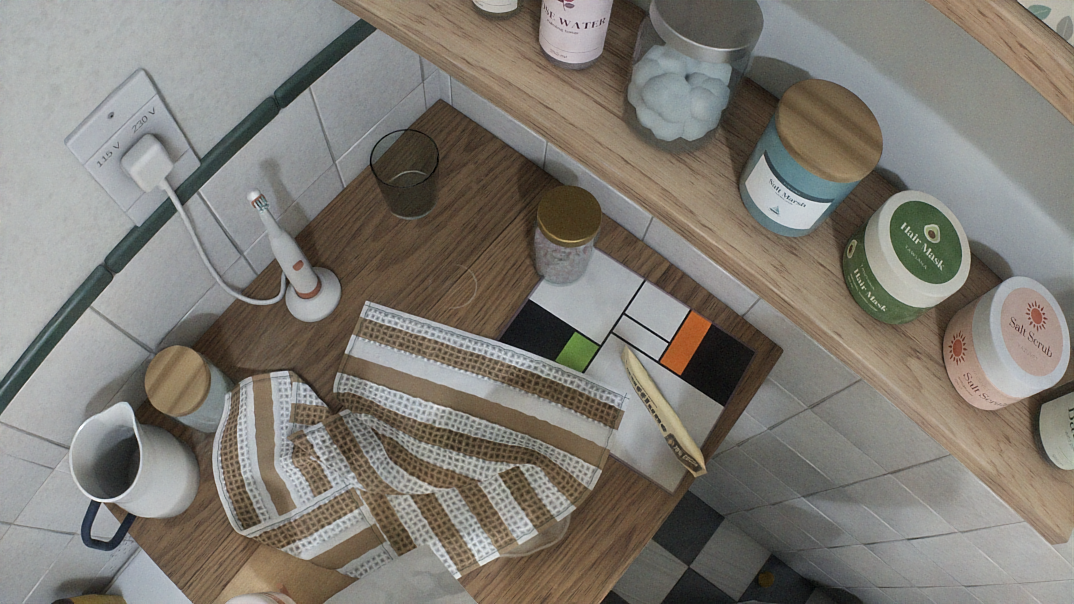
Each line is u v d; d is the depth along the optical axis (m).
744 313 0.838
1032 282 0.422
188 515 0.731
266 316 0.816
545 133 0.533
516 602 0.718
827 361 0.781
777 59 0.511
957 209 0.486
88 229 0.544
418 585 0.656
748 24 0.413
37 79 0.402
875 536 1.059
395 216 0.866
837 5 0.430
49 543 0.747
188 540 0.721
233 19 0.538
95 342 0.631
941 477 0.776
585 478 0.764
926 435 0.737
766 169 0.454
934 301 0.429
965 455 0.452
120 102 0.478
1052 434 0.424
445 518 0.744
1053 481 0.438
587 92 0.532
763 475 1.204
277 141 0.698
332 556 0.714
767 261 0.490
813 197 0.439
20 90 0.393
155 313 0.697
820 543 1.272
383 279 0.838
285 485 0.747
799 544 1.365
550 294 0.836
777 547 1.488
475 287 0.839
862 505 1.007
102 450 0.669
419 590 0.650
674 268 0.857
